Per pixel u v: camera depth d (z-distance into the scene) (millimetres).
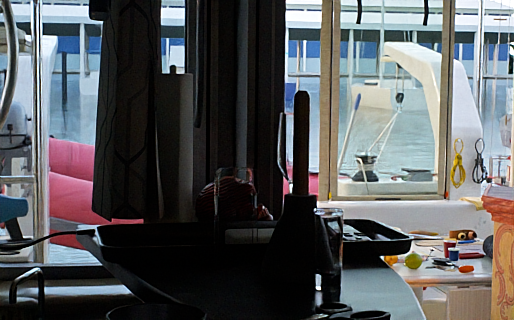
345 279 1231
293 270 1195
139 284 1214
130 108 1501
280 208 1728
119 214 1520
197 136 1871
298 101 1217
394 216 4169
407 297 1131
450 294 2928
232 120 1880
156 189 1567
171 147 1573
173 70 1601
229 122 1879
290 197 1221
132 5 1486
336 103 4167
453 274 3011
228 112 1877
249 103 1703
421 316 1039
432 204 4204
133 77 1497
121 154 1510
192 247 1325
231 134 1882
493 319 2547
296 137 1222
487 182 5395
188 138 1596
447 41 4227
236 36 1833
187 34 1851
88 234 1574
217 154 1881
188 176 1602
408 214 4179
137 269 1282
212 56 1862
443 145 4273
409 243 1407
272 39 1697
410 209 4178
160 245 1445
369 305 1088
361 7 4143
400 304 1094
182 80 1576
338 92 4165
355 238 1430
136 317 962
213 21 1856
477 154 5145
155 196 1567
